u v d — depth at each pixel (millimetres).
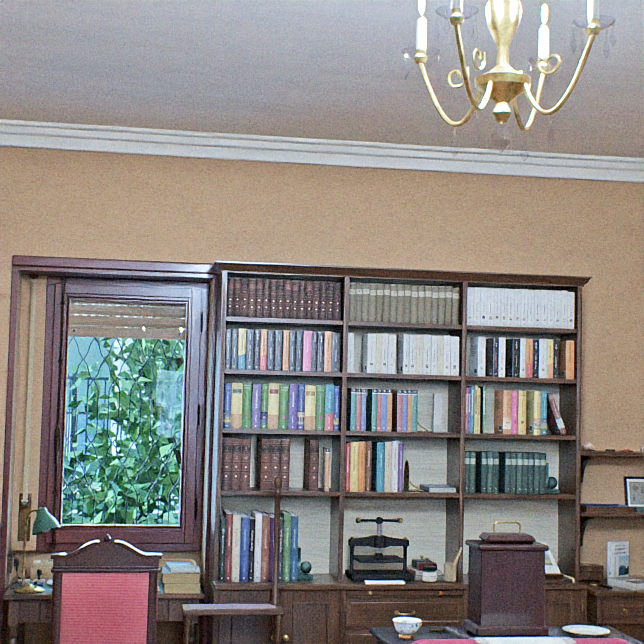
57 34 4310
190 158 5927
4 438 5702
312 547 5897
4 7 4023
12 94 5205
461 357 5839
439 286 6081
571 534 5928
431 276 5814
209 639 5637
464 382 5828
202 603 5880
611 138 5770
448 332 6075
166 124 5703
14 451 5909
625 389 6236
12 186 5776
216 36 4280
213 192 5936
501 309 5898
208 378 6023
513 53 4399
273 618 5435
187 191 5915
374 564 5943
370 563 5940
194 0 3896
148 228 5873
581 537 6123
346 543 5926
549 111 2555
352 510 5940
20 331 5987
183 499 6073
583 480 6169
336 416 5728
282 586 5518
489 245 6158
